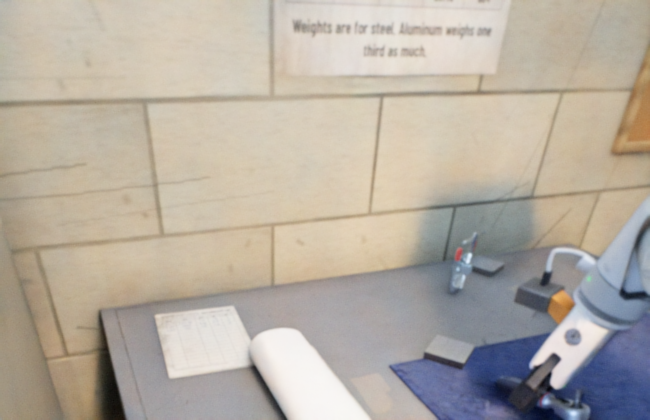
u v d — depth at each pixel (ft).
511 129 3.463
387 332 2.997
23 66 2.354
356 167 3.215
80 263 2.935
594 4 3.181
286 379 2.321
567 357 2.023
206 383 2.547
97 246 2.917
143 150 2.727
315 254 3.457
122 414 3.615
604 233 4.353
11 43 2.295
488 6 2.948
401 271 3.687
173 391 2.488
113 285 3.076
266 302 3.247
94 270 2.986
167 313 3.095
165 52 2.520
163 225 2.985
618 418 2.402
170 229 3.012
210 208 3.028
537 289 2.114
